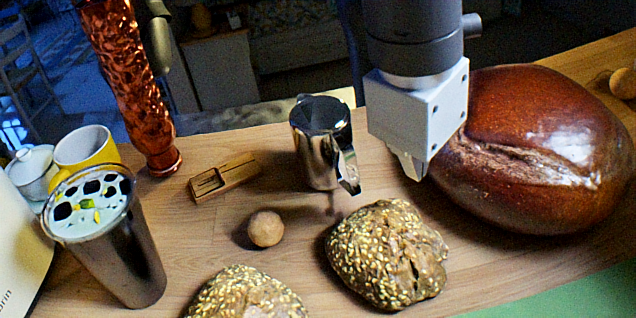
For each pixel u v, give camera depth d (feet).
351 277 0.824
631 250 0.464
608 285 0.433
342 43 6.533
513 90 0.923
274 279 0.922
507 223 0.704
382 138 0.877
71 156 1.615
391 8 0.706
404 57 0.720
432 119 0.719
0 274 0.992
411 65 0.715
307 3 6.430
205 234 1.238
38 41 16.840
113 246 0.865
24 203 1.253
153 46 2.377
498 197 0.736
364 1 0.791
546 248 0.635
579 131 0.675
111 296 1.074
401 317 0.696
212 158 1.655
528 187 0.681
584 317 0.416
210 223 1.282
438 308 0.668
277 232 1.057
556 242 0.630
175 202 1.452
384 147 1.308
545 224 0.619
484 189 0.778
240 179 1.428
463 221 0.861
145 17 2.409
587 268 0.515
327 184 1.208
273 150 1.560
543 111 0.790
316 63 6.793
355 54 2.058
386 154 1.270
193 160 1.686
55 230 0.902
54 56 13.629
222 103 5.999
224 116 2.994
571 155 0.646
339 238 0.932
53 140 7.571
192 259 1.144
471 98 1.019
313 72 6.802
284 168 1.428
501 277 0.646
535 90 0.872
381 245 0.824
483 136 0.867
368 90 0.874
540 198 0.645
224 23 5.985
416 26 0.680
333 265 0.899
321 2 6.358
